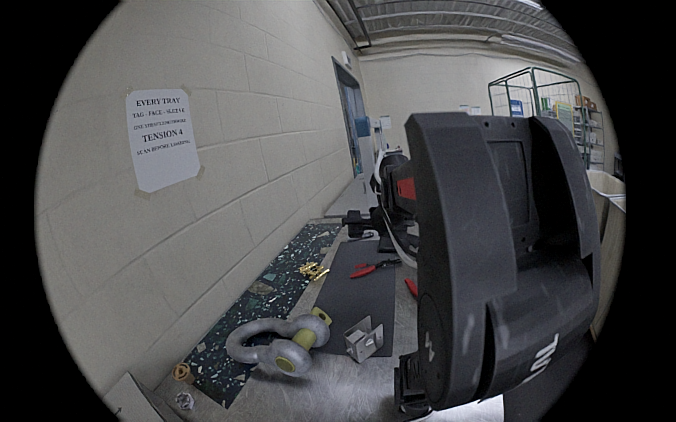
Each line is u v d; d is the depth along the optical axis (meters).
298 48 1.155
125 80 0.263
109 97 0.234
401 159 0.356
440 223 0.054
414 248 0.732
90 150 0.217
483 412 0.165
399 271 0.632
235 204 0.693
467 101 3.250
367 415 0.244
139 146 0.348
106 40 0.146
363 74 3.733
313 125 1.355
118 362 0.202
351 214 0.453
